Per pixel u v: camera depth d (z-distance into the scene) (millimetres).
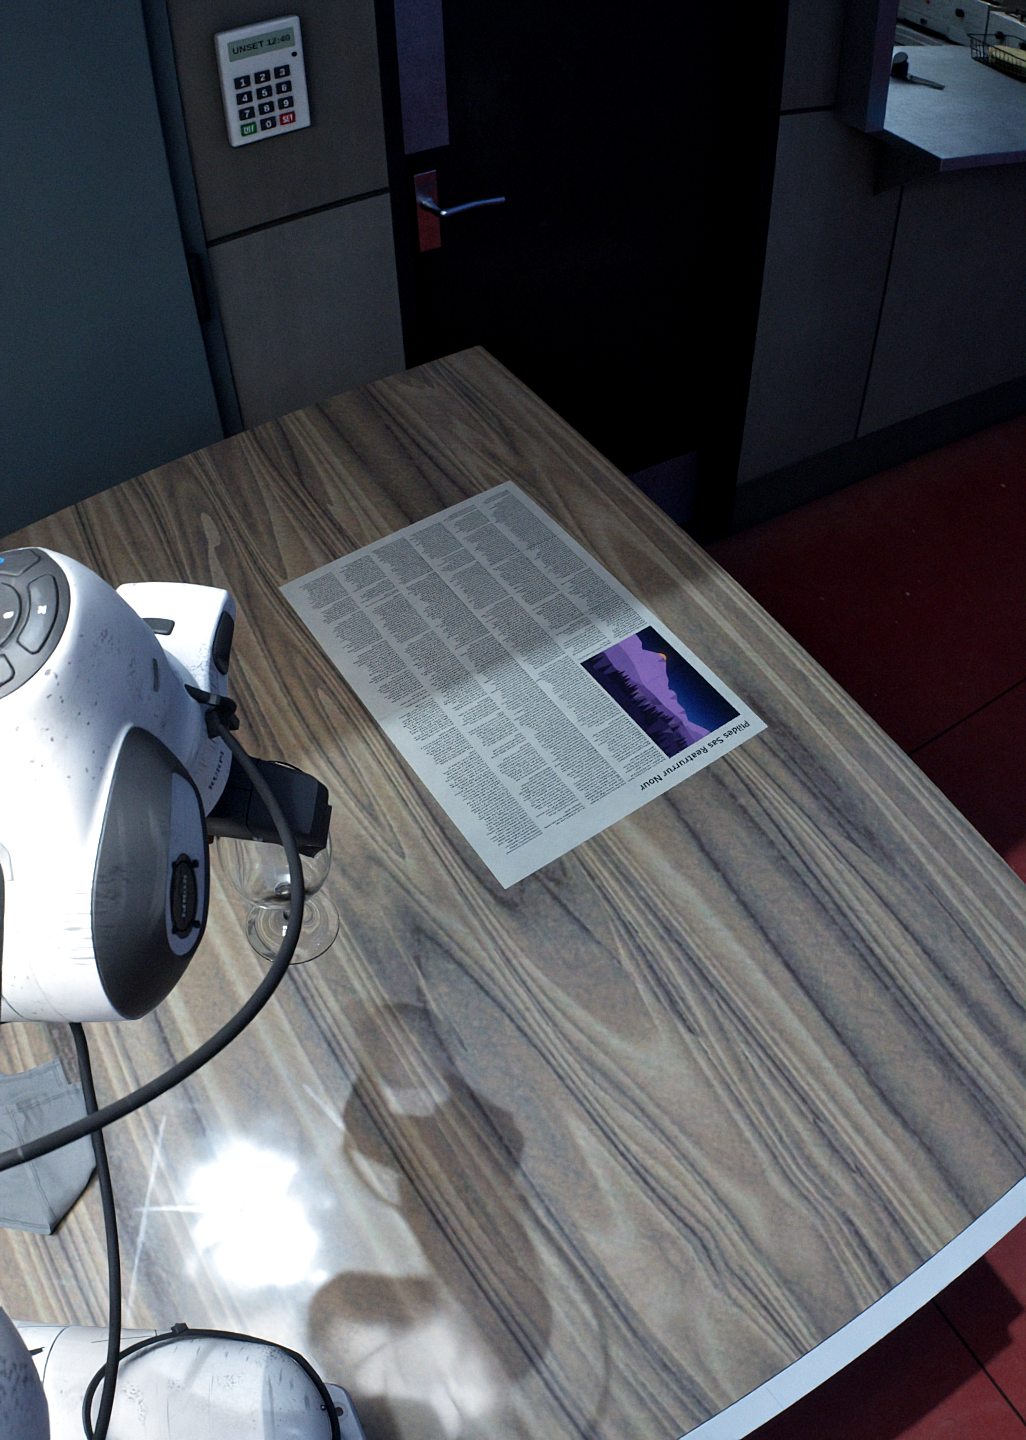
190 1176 819
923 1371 1398
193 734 465
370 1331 738
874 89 1706
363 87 1366
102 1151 390
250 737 1113
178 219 1321
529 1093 870
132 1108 289
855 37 1655
